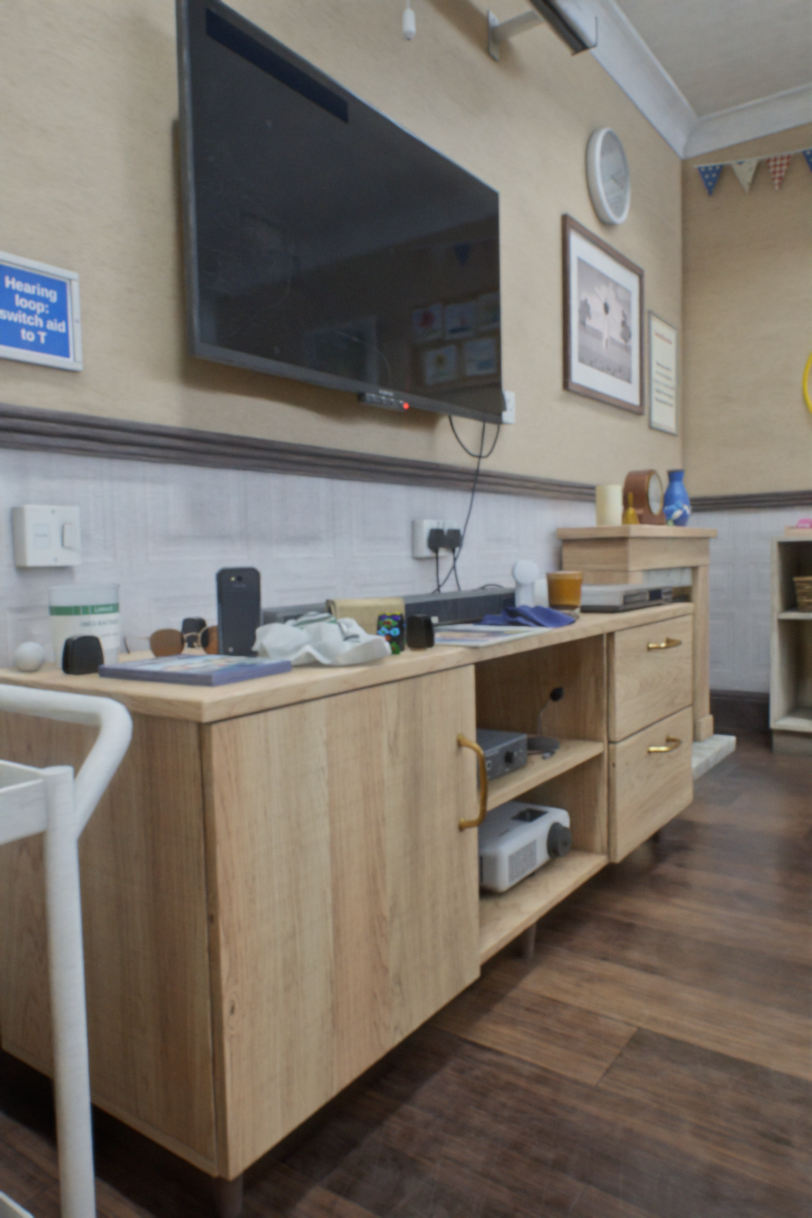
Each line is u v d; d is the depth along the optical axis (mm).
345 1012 1034
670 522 2987
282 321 1436
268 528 1593
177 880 897
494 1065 1243
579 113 2691
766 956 1555
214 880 865
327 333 1531
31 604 1208
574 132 2663
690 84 3129
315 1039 990
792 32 2827
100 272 1289
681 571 2956
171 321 1400
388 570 1905
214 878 865
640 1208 967
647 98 3125
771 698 3051
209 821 864
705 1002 1402
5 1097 1169
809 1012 1365
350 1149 1073
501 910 1505
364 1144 1082
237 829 882
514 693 1863
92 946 998
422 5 1972
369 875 1069
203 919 876
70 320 1240
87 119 1266
